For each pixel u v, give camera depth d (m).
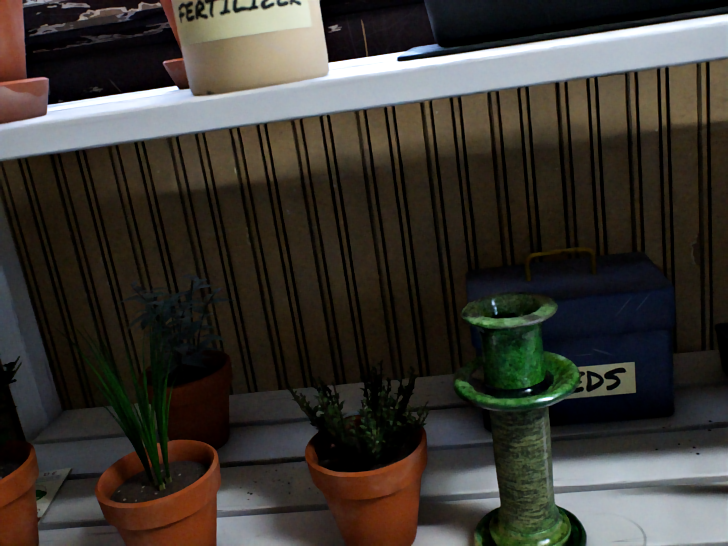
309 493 0.763
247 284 1.049
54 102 0.977
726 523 0.631
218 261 1.043
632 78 0.922
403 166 0.980
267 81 0.449
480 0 0.540
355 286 1.040
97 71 0.960
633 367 0.787
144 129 0.451
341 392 0.974
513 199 0.980
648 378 0.789
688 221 0.967
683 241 0.976
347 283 1.040
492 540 0.629
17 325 0.971
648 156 0.948
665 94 0.924
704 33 0.407
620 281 0.789
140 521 0.612
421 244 1.009
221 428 0.874
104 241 1.050
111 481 0.668
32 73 0.969
